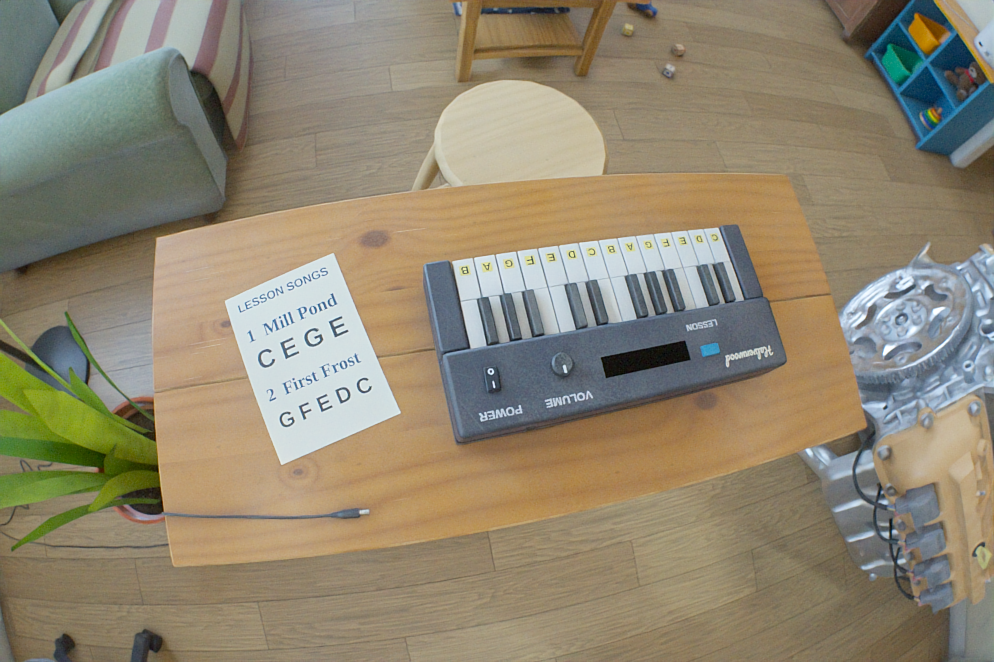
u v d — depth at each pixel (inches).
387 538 22.02
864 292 50.41
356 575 48.32
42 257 47.24
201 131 43.06
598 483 23.70
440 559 49.75
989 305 35.31
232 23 46.33
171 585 45.12
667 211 27.76
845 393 26.54
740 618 51.29
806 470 56.55
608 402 22.15
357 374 23.58
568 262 24.01
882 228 68.31
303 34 63.83
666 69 67.98
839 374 26.78
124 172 40.57
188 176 44.63
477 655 47.66
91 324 50.48
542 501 23.21
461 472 23.12
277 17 64.40
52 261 51.44
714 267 24.95
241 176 57.18
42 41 37.10
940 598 36.39
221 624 44.96
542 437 23.92
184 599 44.98
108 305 51.32
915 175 73.84
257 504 21.61
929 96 75.61
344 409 23.13
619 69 68.10
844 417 26.16
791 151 68.94
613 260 24.33
